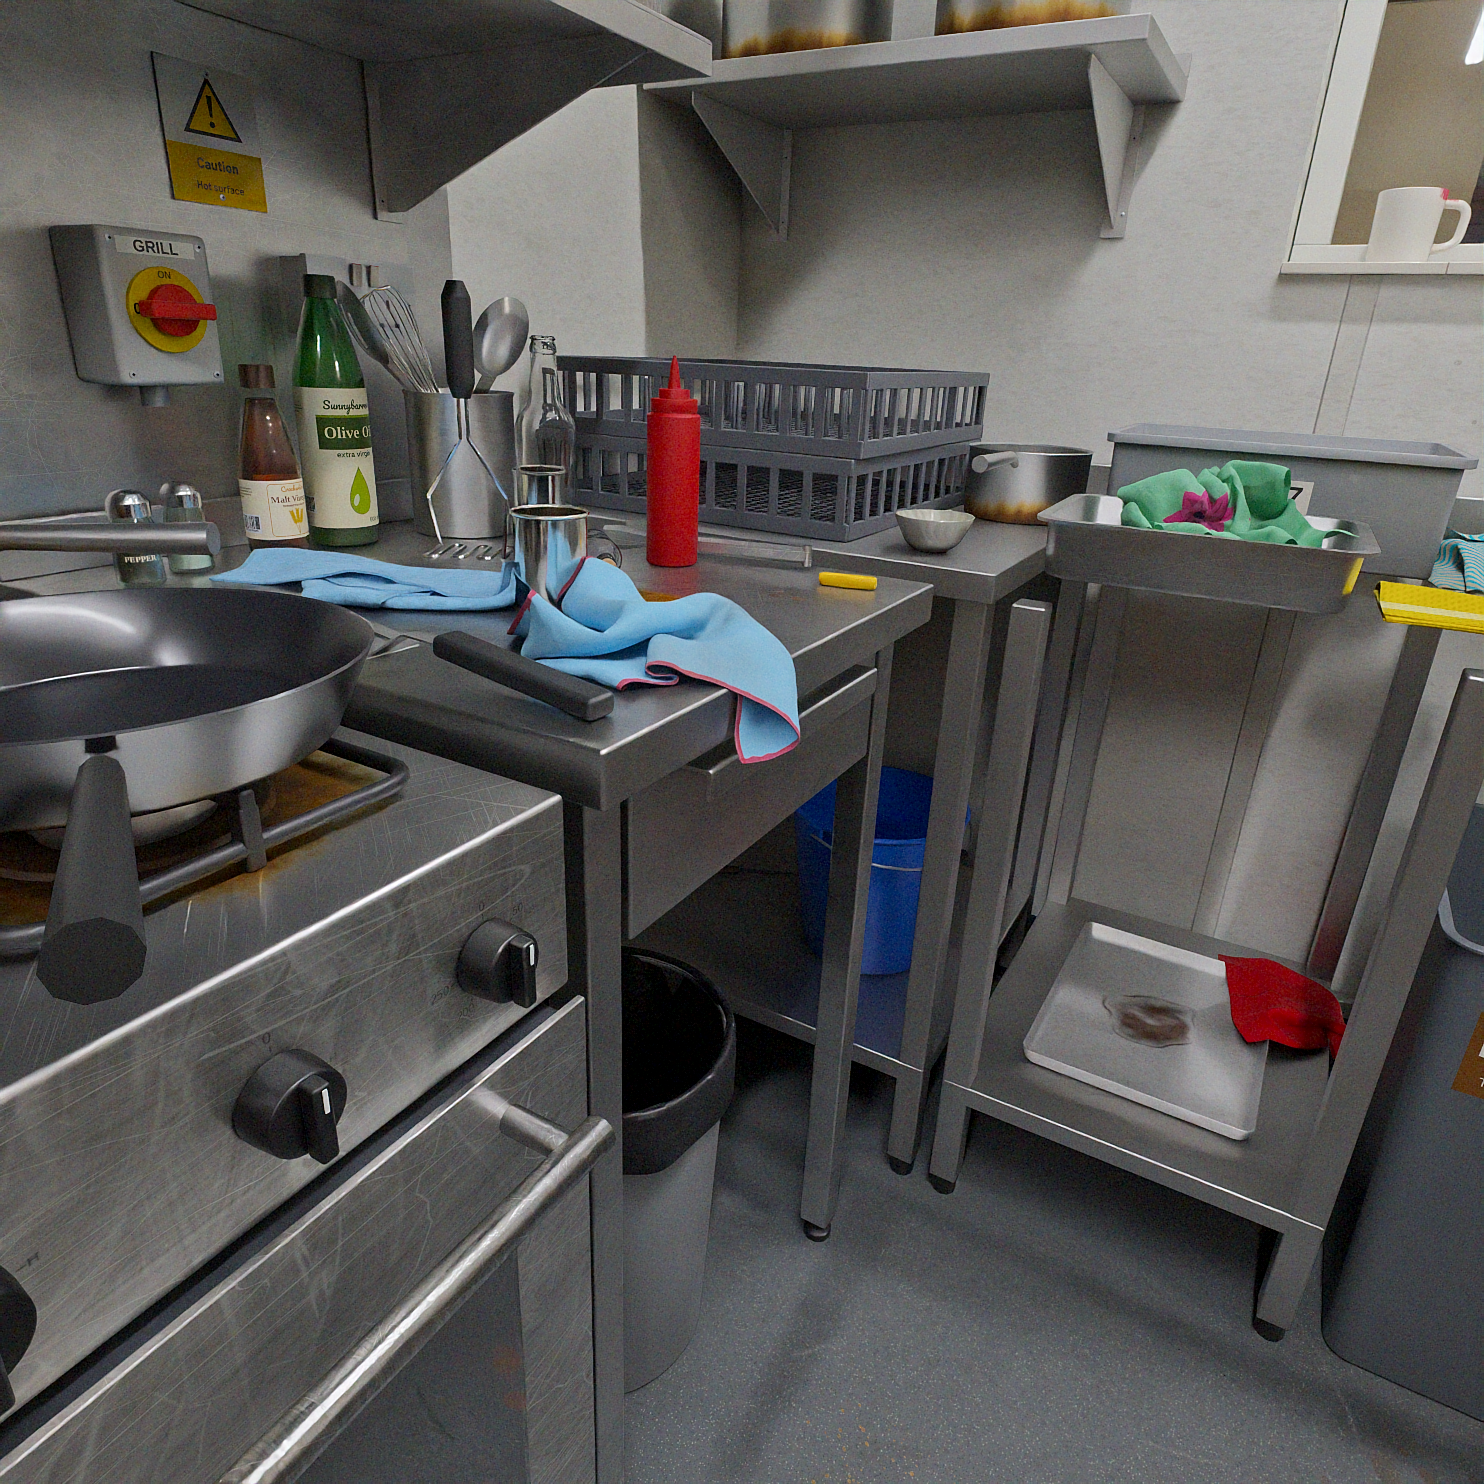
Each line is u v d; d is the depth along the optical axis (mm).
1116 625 1593
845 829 1097
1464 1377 1123
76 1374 379
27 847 471
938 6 1312
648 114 1503
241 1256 431
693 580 987
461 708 620
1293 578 959
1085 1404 1133
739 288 1821
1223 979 1585
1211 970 1600
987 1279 1281
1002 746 1153
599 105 1408
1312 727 1560
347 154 1087
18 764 377
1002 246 1575
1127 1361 1184
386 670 684
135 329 869
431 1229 519
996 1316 1232
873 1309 1234
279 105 1010
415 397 1088
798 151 1692
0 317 842
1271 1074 1378
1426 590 1007
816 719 830
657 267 1602
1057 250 1538
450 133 1066
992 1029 1445
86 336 877
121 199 903
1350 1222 1193
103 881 239
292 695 438
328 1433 393
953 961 1604
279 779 563
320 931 428
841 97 1453
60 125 850
